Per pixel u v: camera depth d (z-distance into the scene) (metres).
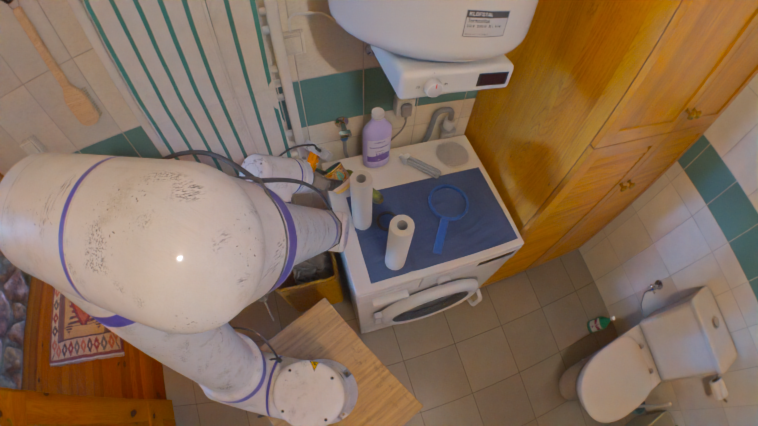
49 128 0.652
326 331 0.939
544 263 1.889
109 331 1.542
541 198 0.935
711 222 0.940
